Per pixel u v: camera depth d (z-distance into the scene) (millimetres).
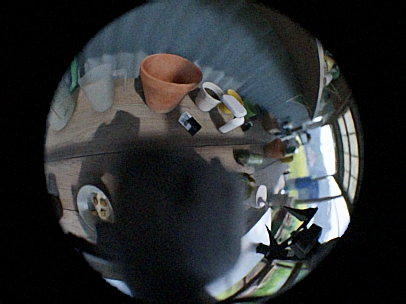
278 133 673
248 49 193
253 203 245
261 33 108
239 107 279
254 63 266
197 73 199
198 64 271
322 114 727
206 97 271
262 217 358
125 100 200
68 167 73
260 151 487
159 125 243
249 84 394
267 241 358
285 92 440
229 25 107
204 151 298
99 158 142
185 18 78
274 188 2171
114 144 171
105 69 124
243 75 340
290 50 109
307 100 325
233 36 146
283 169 687
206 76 340
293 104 568
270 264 369
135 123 209
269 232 151
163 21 71
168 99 189
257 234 318
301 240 53
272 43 135
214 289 126
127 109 201
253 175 403
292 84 343
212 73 327
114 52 95
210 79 356
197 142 293
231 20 84
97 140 144
